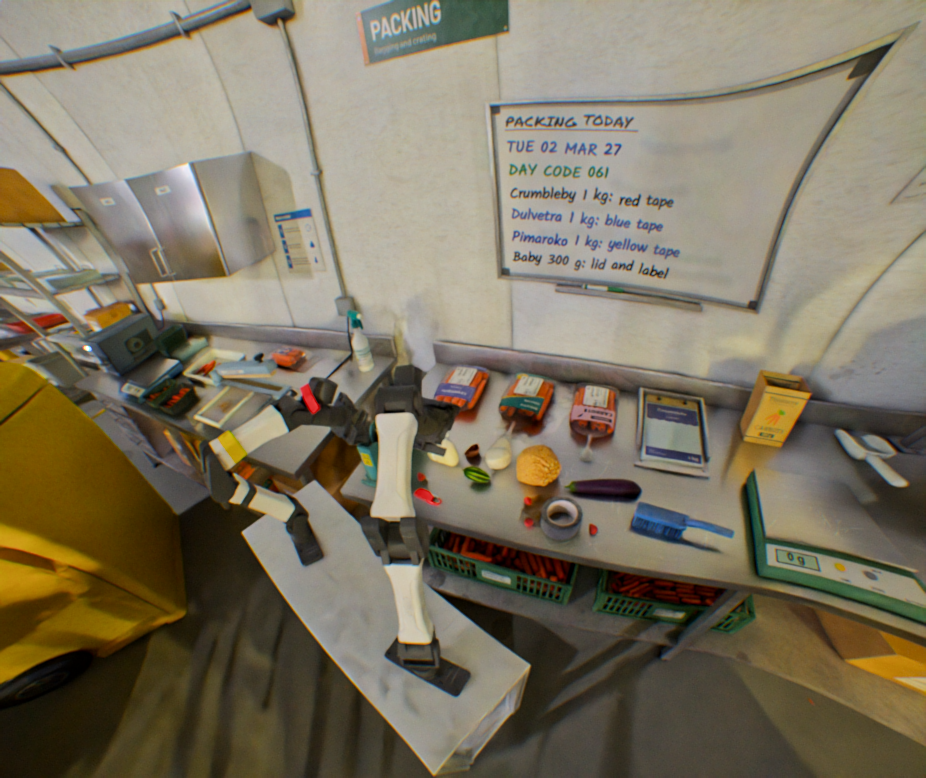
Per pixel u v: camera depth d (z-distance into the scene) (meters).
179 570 1.806
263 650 1.519
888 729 1.148
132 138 1.527
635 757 1.103
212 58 1.160
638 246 1.111
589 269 1.227
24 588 1.176
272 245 1.633
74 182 1.897
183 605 1.647
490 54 0.891
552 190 1.105
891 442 1.046
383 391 0.695
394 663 0.766
